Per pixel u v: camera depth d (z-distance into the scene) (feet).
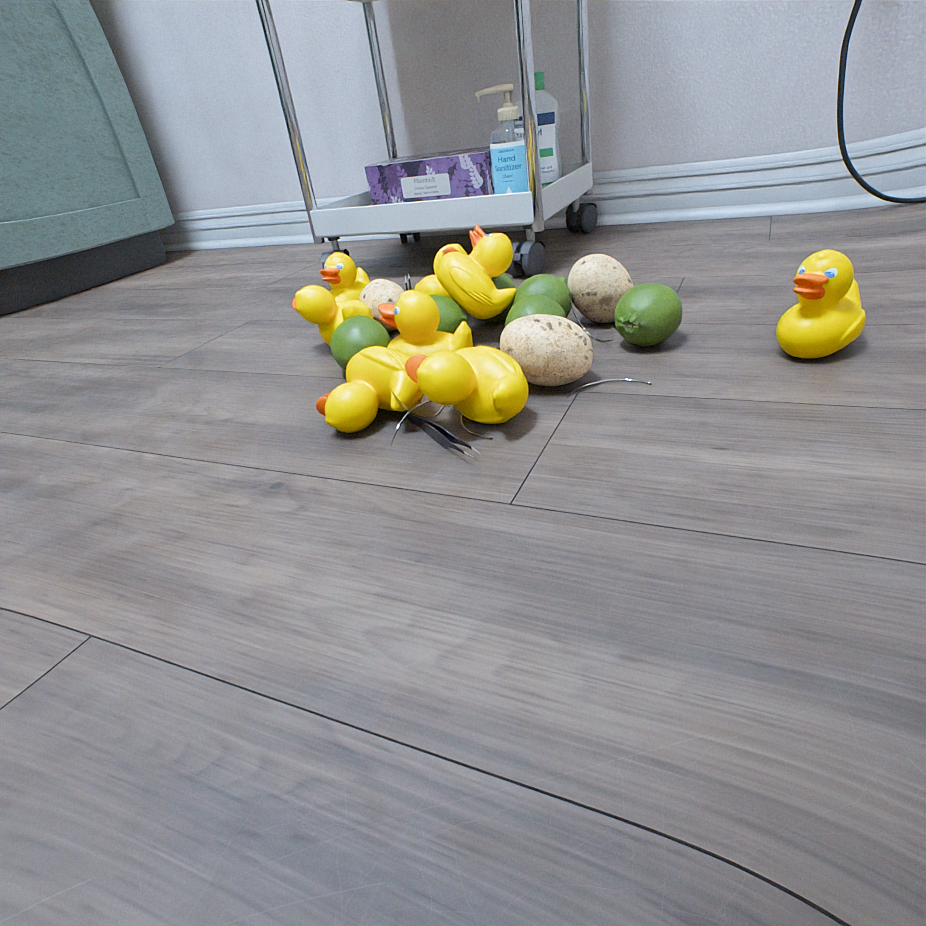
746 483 1.319
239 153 4.891
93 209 4.304
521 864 0.727
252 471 1.679
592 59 3.582
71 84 4.184
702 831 0.733
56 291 4.277
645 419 1.627
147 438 1.972
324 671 1.027
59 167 4.123
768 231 3.184
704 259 2.891
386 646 1.056
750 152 3.479
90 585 1.327
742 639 0.965
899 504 1.193
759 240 3.053
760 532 1.177
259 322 3.016
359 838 0.780
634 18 3.412
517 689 0.943
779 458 1.384
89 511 1.610
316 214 3.371
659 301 1.937
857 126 3.256
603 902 0.686
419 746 0.881
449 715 0.919
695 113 3.499
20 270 4.075
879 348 1.802
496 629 1.054
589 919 0.675
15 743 0.998
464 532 1.305
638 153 3.716
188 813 0.843
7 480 1.842
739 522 1.211
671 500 1.304
